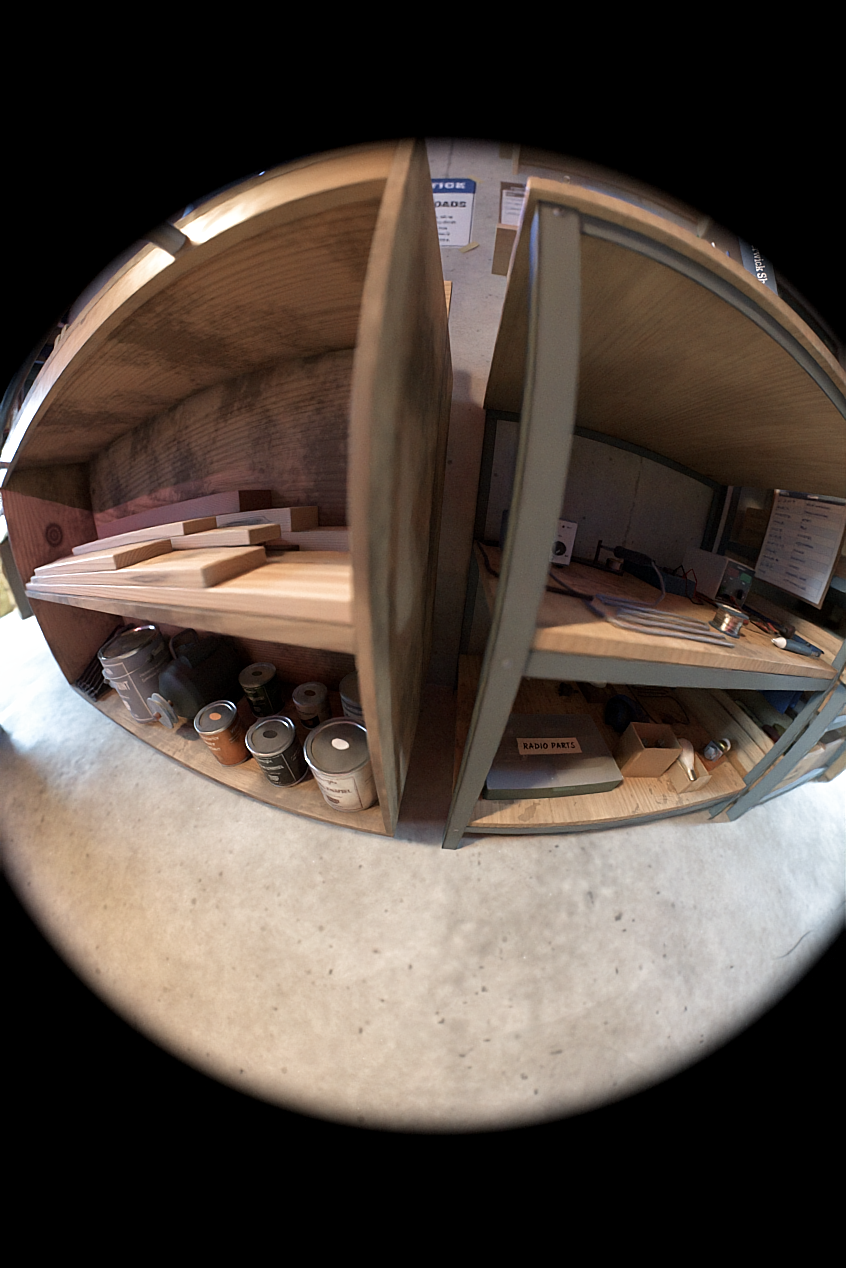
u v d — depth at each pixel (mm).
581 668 202
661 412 282
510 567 167
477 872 382
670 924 222
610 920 267
